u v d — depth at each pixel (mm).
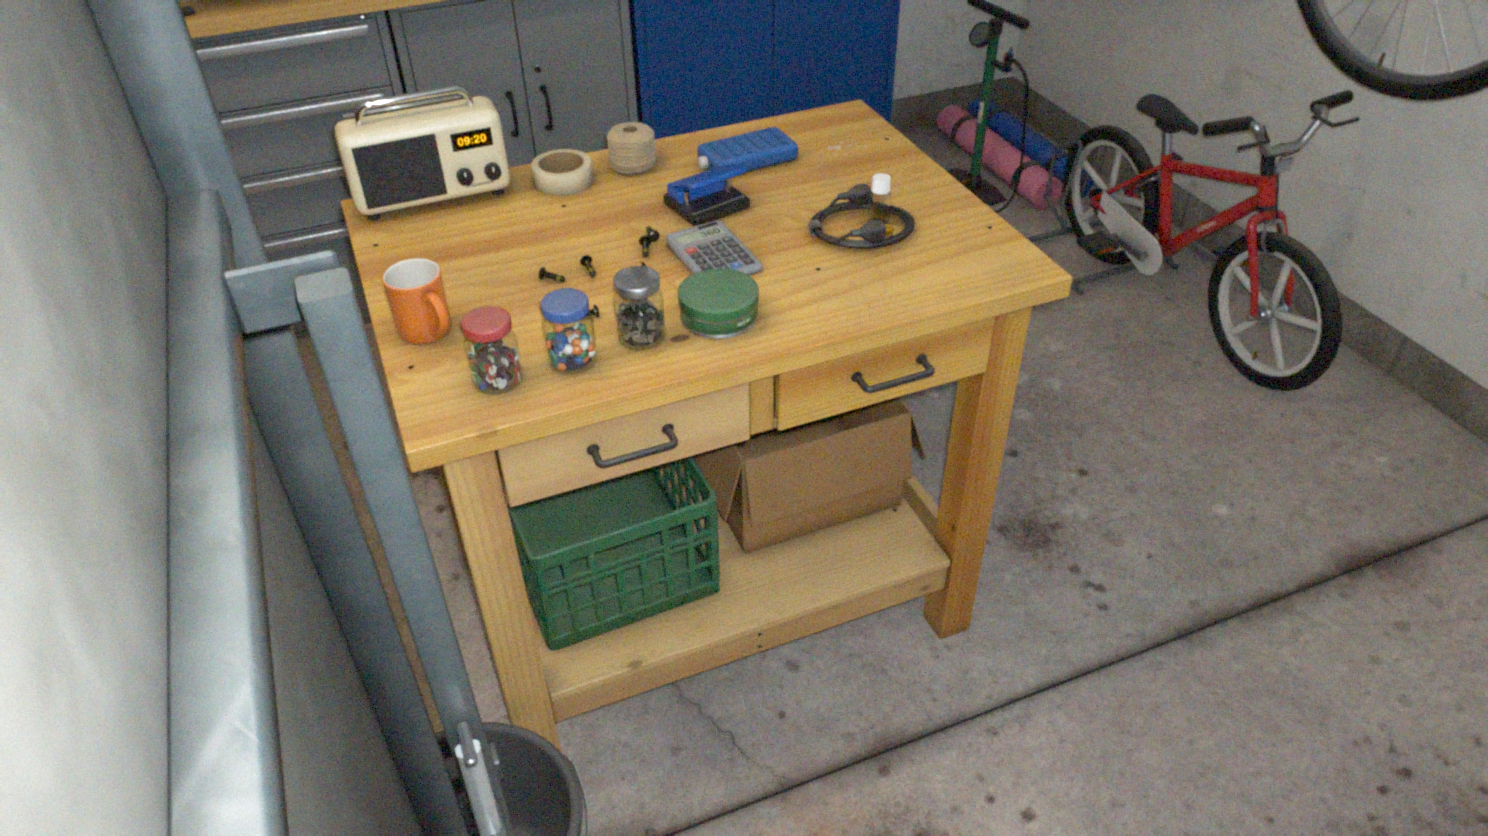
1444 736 1986
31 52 434
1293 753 1964
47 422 332
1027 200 3487
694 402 1510
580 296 1424
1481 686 2068
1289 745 1977
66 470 337
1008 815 1881
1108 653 2141
